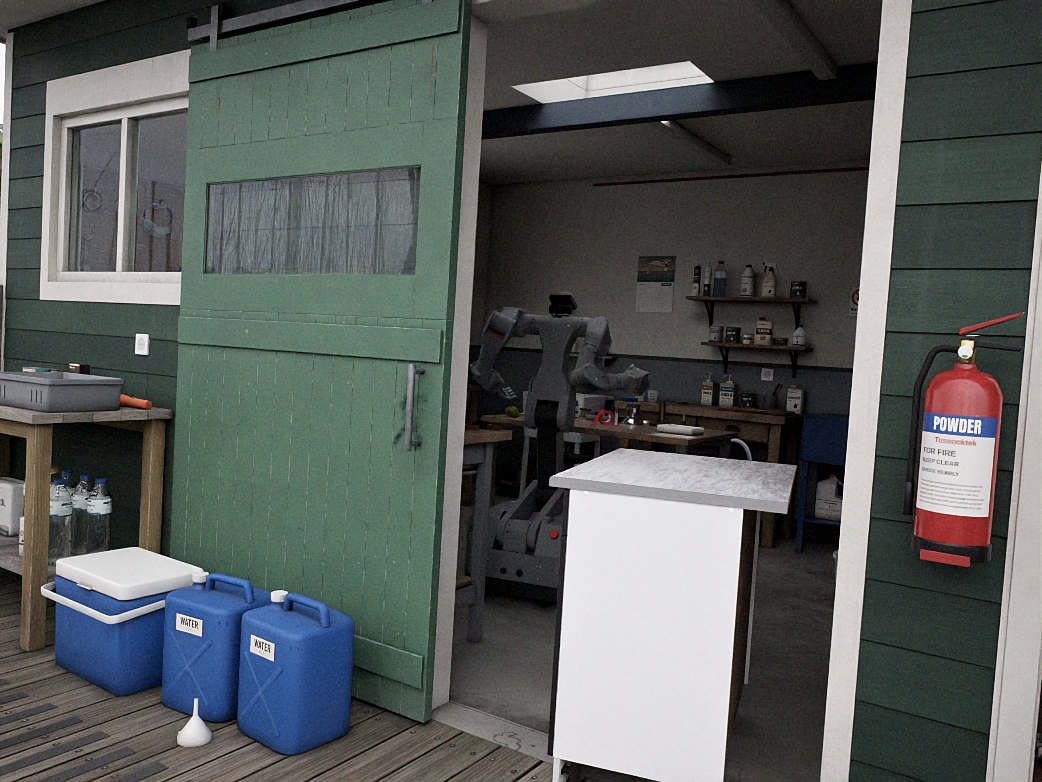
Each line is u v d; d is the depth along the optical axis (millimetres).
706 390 6095
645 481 2235
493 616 3719
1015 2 1786
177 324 3357
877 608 1943
